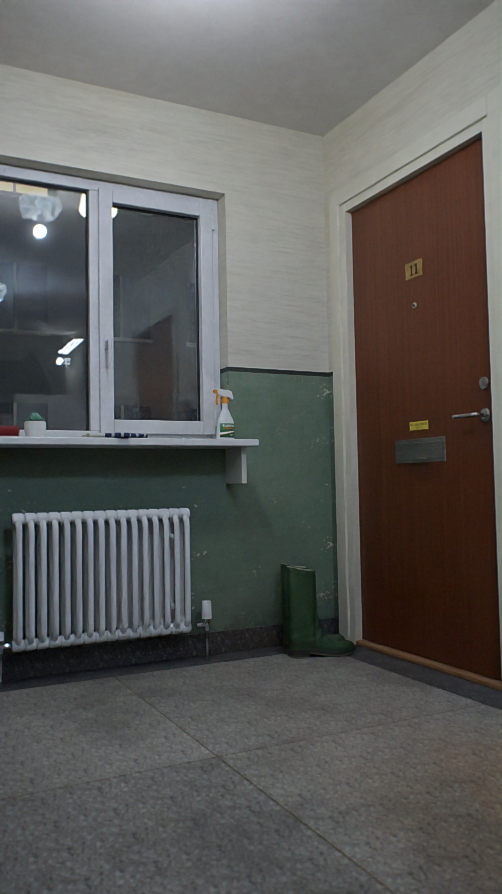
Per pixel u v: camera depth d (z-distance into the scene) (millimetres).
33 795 1847
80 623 2936
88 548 2971
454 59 2920
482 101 2761
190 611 3147
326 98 3400
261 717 2430
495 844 1558
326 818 1692
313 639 3253
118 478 3201
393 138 3260
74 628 2996
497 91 2695
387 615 3327
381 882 1419
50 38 2908
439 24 2863
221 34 2902
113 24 2827
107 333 3278
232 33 2896
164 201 3434
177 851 1552
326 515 3658
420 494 3134
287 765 2013
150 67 3122
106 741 2228
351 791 1837
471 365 2872
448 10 2778
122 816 1721
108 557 3076
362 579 3499
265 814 1718
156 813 1733
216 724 2367
